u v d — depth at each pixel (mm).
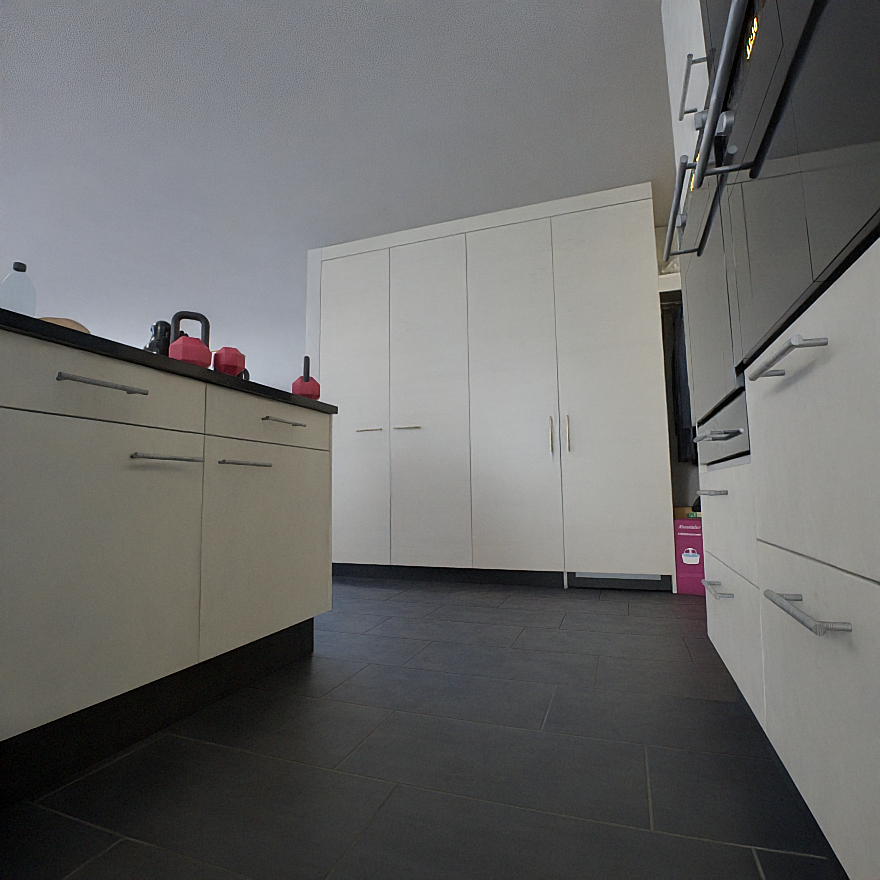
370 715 1278
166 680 1217
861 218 404
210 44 1977
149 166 2728
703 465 1428
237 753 1087
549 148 2653
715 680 1462
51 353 940
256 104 2309
